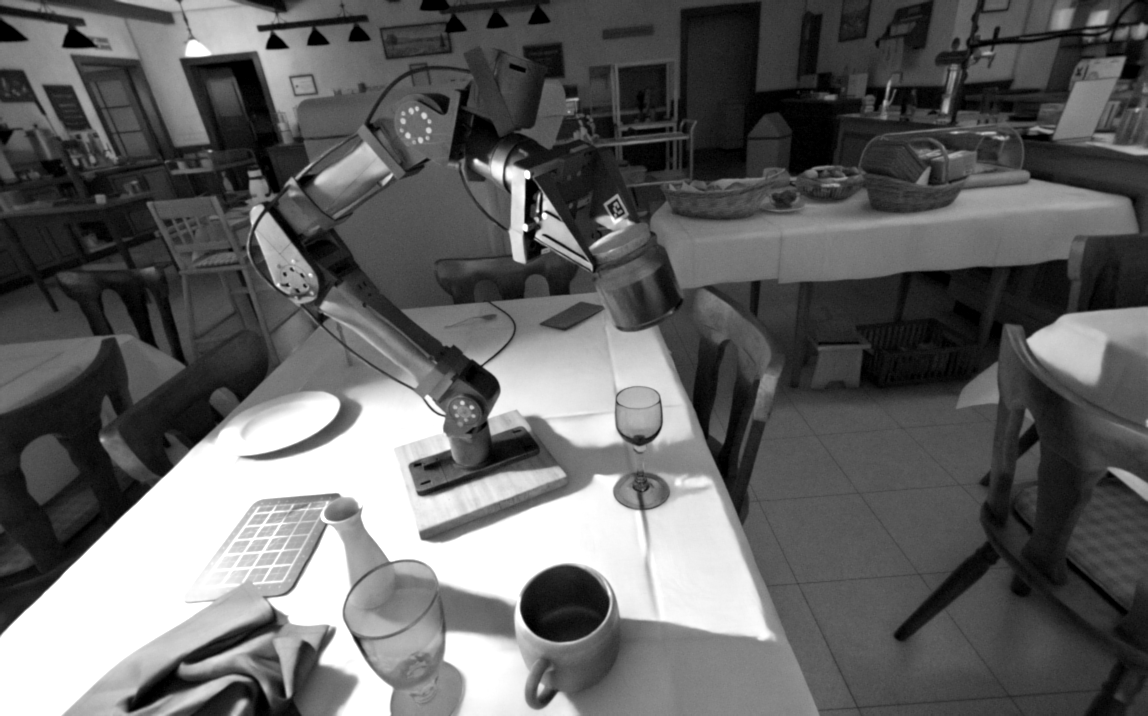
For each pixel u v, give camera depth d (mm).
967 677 1198
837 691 1195
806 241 1886
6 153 5650
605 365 1074
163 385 1058
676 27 7618
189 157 5596
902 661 1242
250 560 675
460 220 1901
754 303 2788
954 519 1608
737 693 482
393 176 593
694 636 536
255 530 724
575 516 700
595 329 1239
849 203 2143
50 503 1266
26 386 1224
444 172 1841
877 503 1694
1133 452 690
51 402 1050
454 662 532
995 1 4687
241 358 1211
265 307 3996
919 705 1155
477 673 520
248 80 11582
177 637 582
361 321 683
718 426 2140
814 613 1371
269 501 777
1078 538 930
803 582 1456
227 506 779
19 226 4038
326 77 7806
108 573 680
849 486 1773
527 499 734
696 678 498
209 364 1147
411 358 698
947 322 2798
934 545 1529
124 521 768
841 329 2315
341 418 976
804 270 1933
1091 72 3809
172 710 479
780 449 1977
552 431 880
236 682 509
